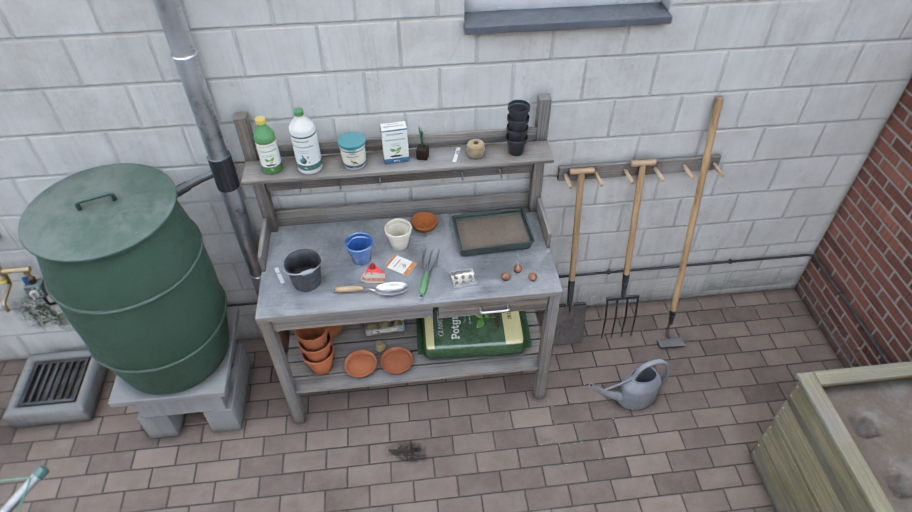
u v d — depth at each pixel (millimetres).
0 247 2938
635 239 3409
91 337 2495
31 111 2484
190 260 2514
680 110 2848
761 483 3028
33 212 2355
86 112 2514
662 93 2772
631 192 3164
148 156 2690
